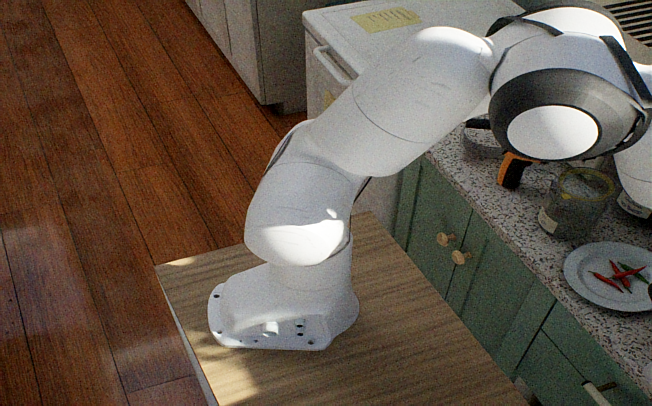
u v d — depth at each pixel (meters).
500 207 1.296
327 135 0.721
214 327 1.076
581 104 0.549
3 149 2.650
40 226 2.364
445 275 1.622
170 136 2.712
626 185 0.698
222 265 1.176
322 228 0.766
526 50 0.600
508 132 0.586
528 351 1.384
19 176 2.542
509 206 1.298
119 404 1.893
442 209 1.513
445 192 1.453
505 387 1.014
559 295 1.167
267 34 2.452
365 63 1.661
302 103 2.794
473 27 1.781
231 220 2.390
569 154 0.588
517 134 0.581
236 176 2.549
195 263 1.178
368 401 0.996
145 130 2.737
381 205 1.852
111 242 2.314
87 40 3.204
